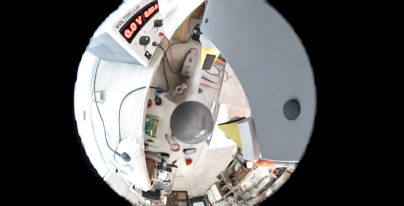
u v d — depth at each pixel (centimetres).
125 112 14.6
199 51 48.4
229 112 54.4
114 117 13.4
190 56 43.3
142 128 16.4
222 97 143.8
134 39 6.4
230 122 5.6
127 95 14.2
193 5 16.0
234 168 141.1
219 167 161.6
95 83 9.2
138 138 15.8
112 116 13.1
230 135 5.2
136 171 11.2
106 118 12.1
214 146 53.6
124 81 14.1
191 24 44.8
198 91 48.8
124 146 11.4
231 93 148.7
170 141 47.3
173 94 42.0
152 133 42.6
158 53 16.0
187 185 142.6
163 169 34.2
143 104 16.1
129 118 15.0
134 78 15.0
